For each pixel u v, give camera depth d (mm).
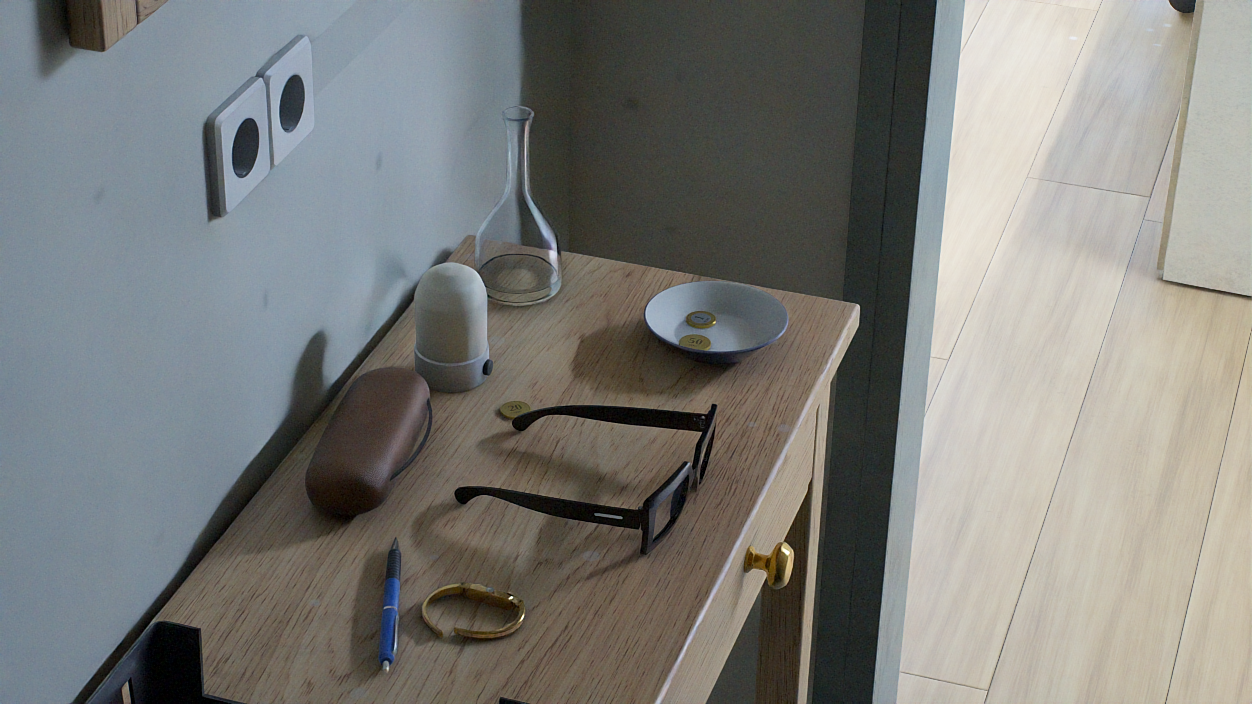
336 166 1802
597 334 1927
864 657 2498
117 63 1458
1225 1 3423
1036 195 3890
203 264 1618
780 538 1922
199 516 1683
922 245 2300
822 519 2448
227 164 1604
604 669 1576
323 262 1811
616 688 1560
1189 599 3004
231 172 1612
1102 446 3284
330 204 1804
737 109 2260
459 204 2069
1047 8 4516
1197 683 2864
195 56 1553
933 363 3454
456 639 1598
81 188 1443
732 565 1684
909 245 2258
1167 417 3349
